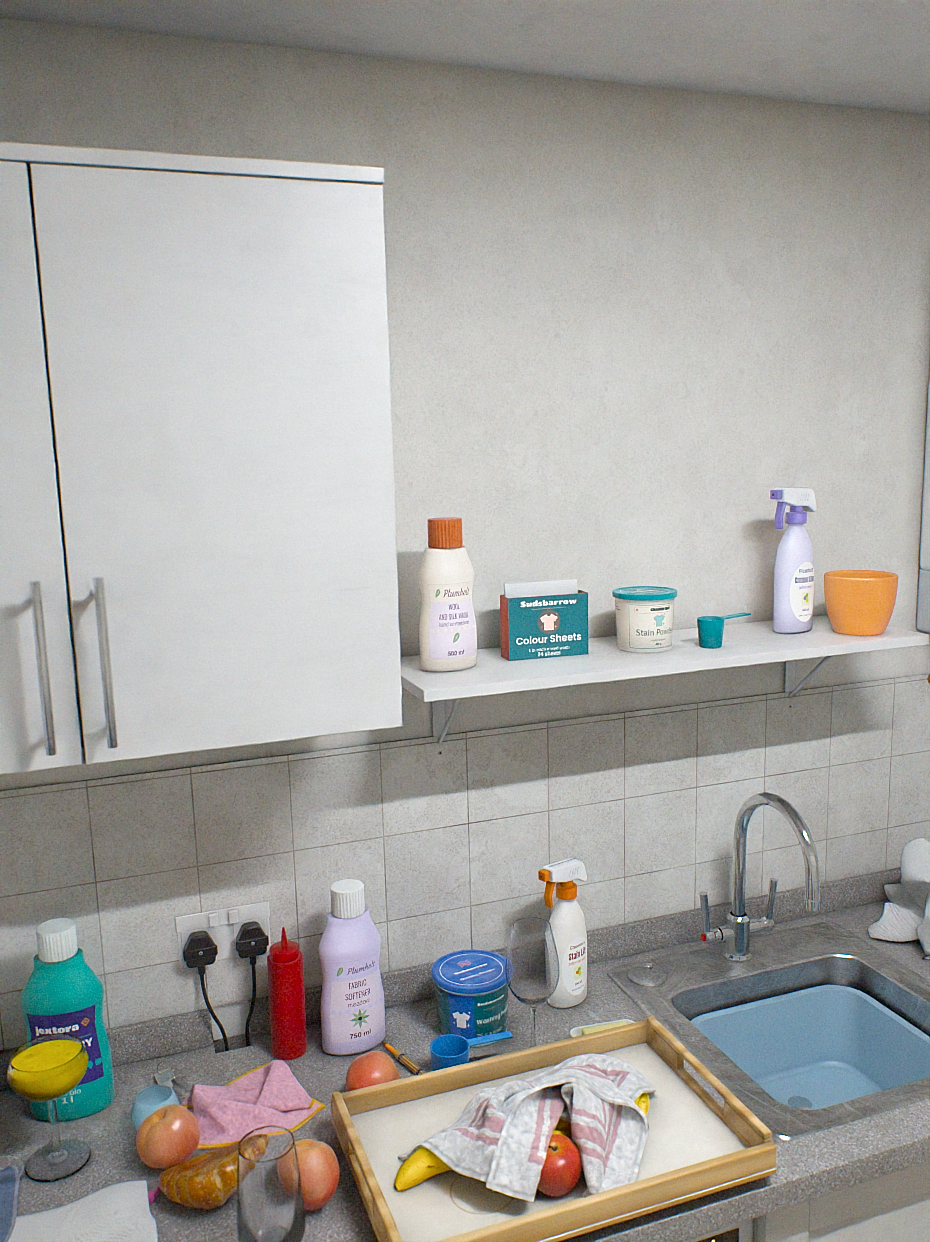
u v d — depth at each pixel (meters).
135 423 1.218
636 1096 1.401
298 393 1.278
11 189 1.137
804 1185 1.358
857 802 2.089
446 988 1.647
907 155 1.899
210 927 1.659
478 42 1.501
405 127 1.579
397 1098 1.473
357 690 1.365
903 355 1.966
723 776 1.964
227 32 1.442
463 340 1.663
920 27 1.485
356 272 1.280
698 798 1.952
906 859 1.945
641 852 1.926
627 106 1.697
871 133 1.866
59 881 1.568
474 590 1.737
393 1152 1.376
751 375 1.857
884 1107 1.483
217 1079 1.593
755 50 1.559
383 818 1.736
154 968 1.640
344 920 1.615
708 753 1.944
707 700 1.933
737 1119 1.385
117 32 1.425
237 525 1.278
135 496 1.231
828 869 2.090
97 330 1.189
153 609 1.258
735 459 1.873
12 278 1.151
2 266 1.145
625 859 1.917
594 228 1.710
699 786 1.949
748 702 1.958
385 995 1.776
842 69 1.650
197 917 1.649
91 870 1.582
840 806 2.075
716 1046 1.643
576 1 1.367
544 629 1.658
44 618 1.217
